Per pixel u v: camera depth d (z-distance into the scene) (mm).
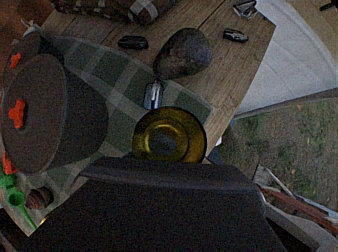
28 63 82
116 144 194
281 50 177
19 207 226
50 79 83
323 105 555
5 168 129
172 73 135
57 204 236
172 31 150
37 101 88
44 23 165
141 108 180
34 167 100
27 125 91
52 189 230
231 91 158
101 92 183
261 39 123
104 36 165
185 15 139
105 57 171
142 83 173
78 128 111
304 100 212
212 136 176
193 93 166
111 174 50
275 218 166
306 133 685
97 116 145
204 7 127
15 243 270
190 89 168
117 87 179
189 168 54
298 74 187
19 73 86
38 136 93
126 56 167
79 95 103
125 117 186
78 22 161
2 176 201
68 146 107
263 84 362
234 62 147
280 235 134
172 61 117
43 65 81
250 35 126
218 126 172
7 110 96
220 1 116
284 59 193
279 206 754
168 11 140
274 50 197
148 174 50
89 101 123
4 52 145
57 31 168
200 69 121
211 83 161
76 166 211
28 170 102
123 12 128
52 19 162
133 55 167
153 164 60
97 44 167
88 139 140
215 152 724
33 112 89
